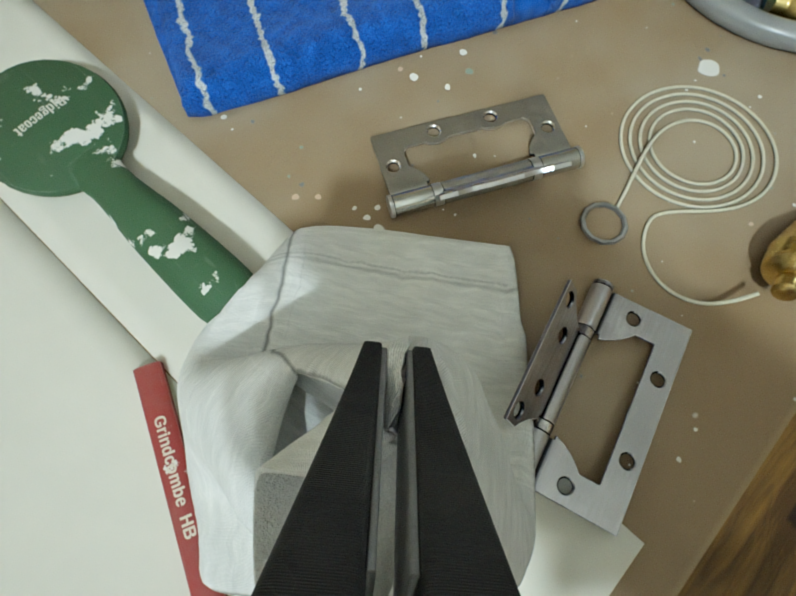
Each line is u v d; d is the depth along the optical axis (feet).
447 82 0.992
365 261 0.841
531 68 1.006
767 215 0.907
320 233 0.849
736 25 1.012
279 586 0.188
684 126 0.966
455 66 1.005
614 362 0.816
